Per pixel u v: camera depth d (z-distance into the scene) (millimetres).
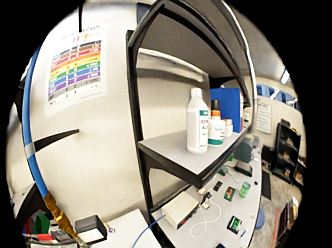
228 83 759
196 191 797
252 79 618
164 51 390
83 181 488
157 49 367
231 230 380
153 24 173
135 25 330
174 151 314
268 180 1220
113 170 593
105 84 423
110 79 430
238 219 419
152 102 620
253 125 899
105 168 560
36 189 176
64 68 225
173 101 710
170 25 178
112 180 605
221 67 463
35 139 217
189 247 397
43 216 190
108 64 387
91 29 185
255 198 482
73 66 261
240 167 847
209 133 313
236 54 898
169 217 548
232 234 358
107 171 571
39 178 72
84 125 426
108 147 541
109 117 498
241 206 501
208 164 214
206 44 262
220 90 511
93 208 560
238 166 872
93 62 329
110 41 319
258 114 1738
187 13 94
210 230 452
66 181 415
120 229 509
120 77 457
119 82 465
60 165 376
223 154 250
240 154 1043
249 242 234
